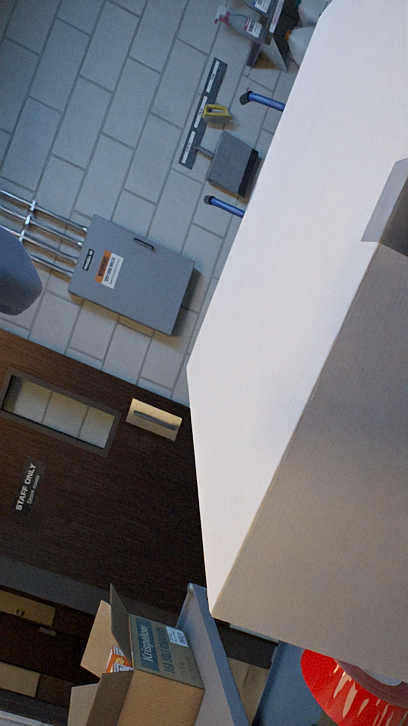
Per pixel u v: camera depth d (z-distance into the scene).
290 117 0.450
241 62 2.637
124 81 2.523
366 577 0.229
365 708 0.486
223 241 2.641
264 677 2.700
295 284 0.269
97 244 2.410
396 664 0.246
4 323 2.439
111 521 2.452
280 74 2.681
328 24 0.420
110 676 1.123
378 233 0.187
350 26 0.340
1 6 2.402
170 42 2.563
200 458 0.352
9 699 1.497
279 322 0.274
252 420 0.263
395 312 0.194
